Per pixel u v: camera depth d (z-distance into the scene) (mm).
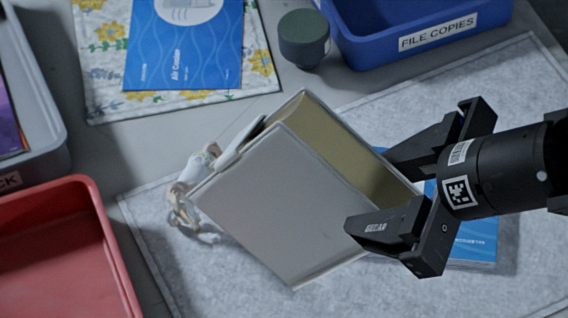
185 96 1383
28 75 1401
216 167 894
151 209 1293
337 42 1417
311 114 821
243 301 1227
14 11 1377
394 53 1399
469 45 1432
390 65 1414
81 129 1360
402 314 1218
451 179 763
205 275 1245
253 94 1386
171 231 1277
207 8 1460
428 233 760
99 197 1226
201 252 1262
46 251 1261
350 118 1365
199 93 1385
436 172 773
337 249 896
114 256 1185
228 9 1459
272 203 892
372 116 1367
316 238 900
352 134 835
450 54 1424
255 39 1433
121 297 1229
